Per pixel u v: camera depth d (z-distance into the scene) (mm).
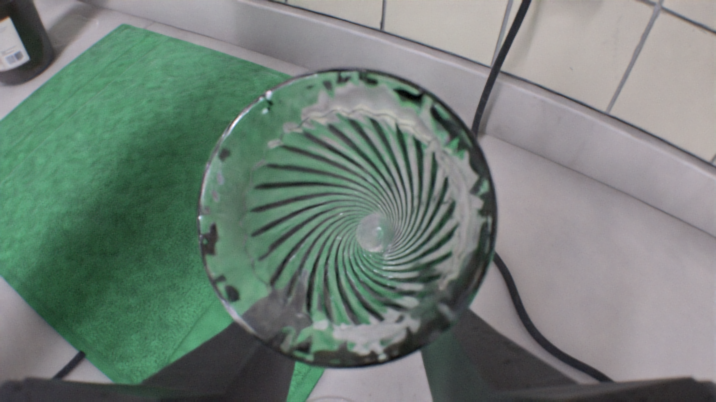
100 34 492
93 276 291
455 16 329
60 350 258
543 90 338
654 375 253
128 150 365
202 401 60
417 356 268
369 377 260
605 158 338
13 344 257
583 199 347
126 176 347
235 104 402
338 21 389
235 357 80
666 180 317
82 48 475
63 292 281
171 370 74
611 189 354
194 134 377
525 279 302
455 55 364
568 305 289
